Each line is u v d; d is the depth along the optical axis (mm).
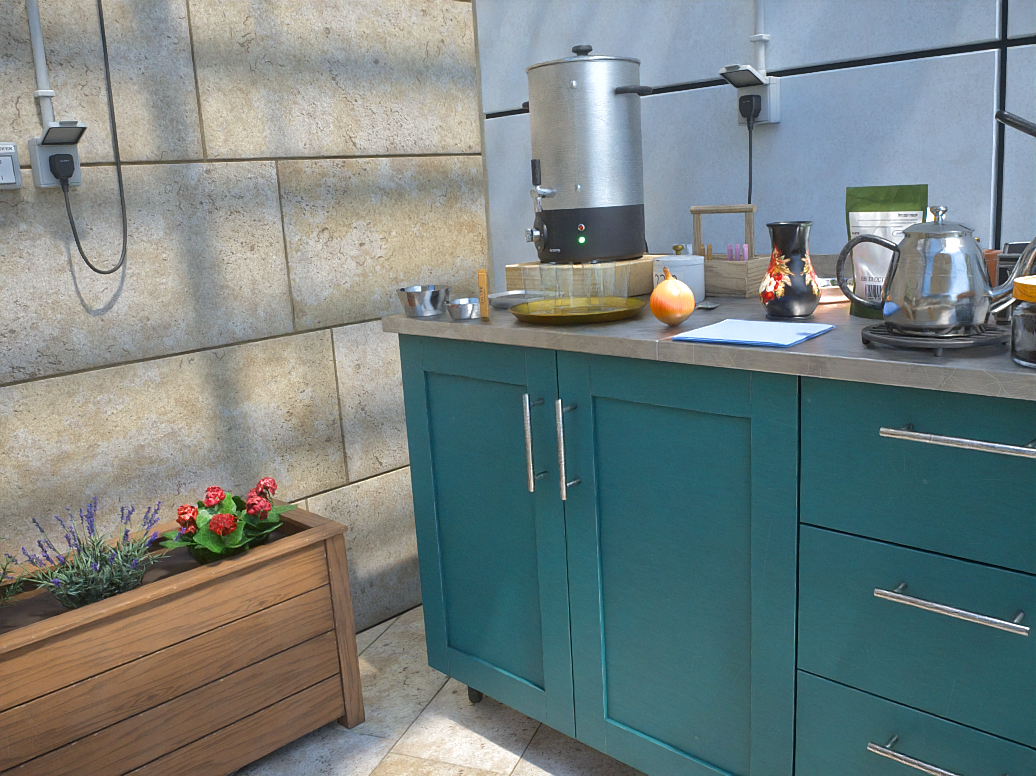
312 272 2117
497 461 1642
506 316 1645
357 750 1821
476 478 1694
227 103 1920
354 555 2293
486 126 2425
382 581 2367
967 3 1536
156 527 1881
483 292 1587
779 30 1791
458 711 1943
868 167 1719
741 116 1839
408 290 1785
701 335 1275
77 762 1491
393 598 2400
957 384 1005
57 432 1744
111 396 1812
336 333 2183
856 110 1714
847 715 1216
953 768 1119
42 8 1637
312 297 2125
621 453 1427
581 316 1479
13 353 1671
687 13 1930
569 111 1753
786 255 1391
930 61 1600
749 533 1284
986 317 1087
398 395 2339
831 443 1158
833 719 1233
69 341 1742
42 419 1721
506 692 1744
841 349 1143
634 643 1486
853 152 1734
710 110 1938
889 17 1635
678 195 2038
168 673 1594
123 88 1761
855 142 1728
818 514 1190
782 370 1160
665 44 1984
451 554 1796
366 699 2011
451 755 1788
